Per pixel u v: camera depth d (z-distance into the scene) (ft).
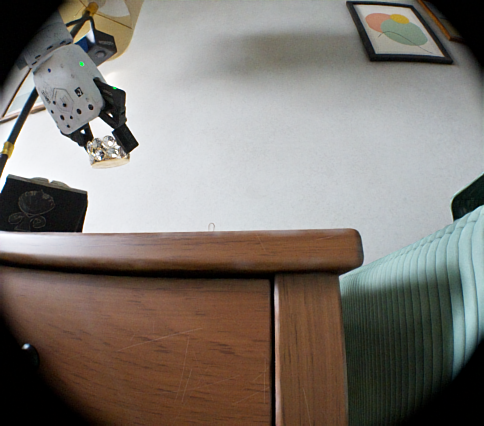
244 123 2.493
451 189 1.933
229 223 2.074
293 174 2.184
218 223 2.087
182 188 2.275
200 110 2.648
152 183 2.341
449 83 2.405
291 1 3.385
